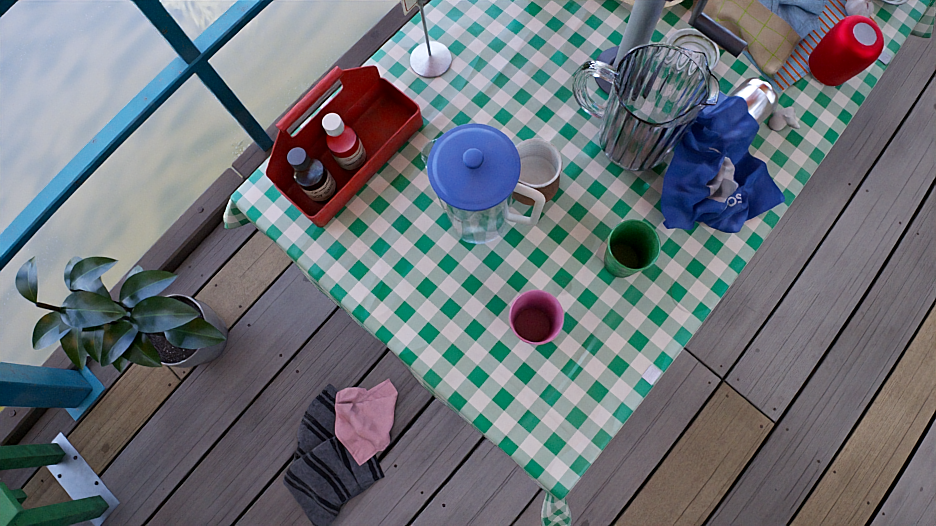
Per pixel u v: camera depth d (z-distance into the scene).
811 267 1.681
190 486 1.554
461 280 0.933
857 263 1.682
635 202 0.960
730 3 1.024
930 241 1.694
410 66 1.031
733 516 1.515
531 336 0.904
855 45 0.900
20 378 1.345
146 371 1.634
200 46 1.286
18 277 1.028
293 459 1.573
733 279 0.927
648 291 0.924
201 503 1.543
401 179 0.977
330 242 0.952
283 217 0.964
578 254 0.940
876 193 1.736
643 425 1.581
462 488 1.546
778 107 1.001
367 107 0.999
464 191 0.750
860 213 1.720
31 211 1.193
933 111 1.805
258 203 0.971
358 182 0.944
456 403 0.886
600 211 0.957
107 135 1.235
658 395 1.600
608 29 1.044
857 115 1.803
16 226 1.185
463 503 1.536
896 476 1.542
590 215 0.956
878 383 1.593
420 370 0.898
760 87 0.923
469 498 1.539
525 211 0.959
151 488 1.552
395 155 0.988
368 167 0.937
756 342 1.631
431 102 1.012
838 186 1.743
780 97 1.006
